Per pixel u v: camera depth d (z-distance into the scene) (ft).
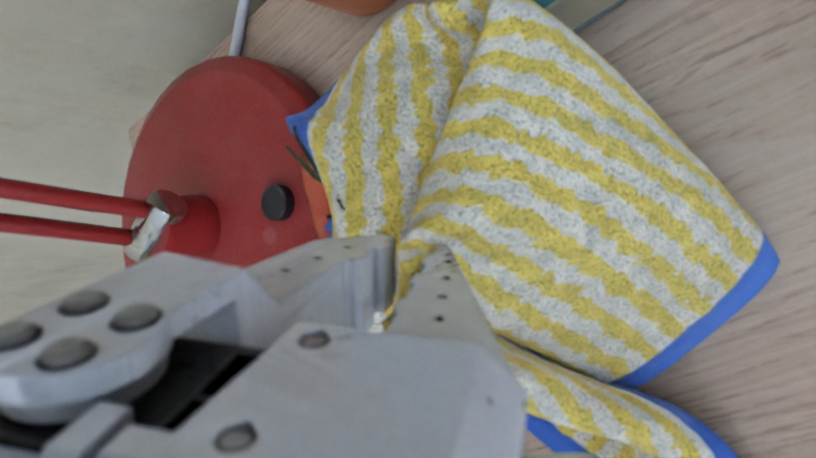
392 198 0.543
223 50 1.091
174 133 1.035
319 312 0.399
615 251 0.510
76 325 0.258
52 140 1.534
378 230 0.548
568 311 0.533
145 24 1.240
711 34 0.622
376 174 0.544
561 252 0.489
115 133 1.592
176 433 0.210
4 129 1.430
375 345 0.264
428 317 0.339
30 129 1.461
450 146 0.487
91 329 0.255
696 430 0.567
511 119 0.481
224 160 0.955
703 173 0.556
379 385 0.236
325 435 0.209
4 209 1.800
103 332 0.253
